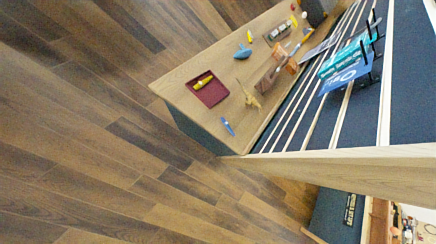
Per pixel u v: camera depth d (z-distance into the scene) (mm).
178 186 1132
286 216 1849
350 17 965
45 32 810
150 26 1137
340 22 1168
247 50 676
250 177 1569
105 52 956
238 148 627
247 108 683
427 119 155
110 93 949
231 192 1408
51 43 819
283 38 935
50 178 765
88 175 849
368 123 214
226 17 1614
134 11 1083
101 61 940
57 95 811
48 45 812
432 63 199
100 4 968
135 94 1030
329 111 326
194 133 857
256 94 730
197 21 1391
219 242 1281
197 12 1402
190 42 1324
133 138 995
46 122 778
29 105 751
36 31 792
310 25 1189
